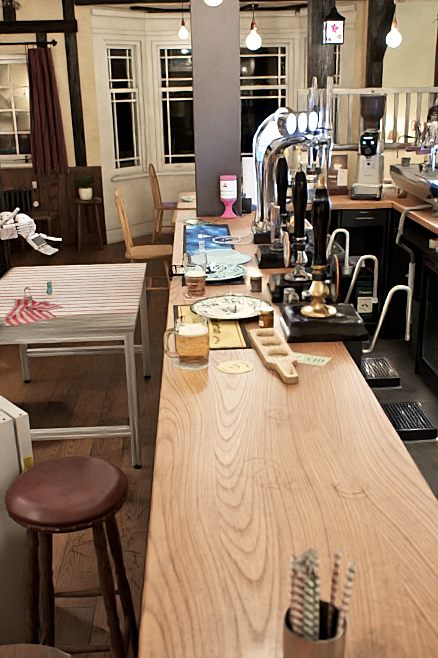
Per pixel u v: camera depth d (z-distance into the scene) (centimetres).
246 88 875.2
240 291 264.7
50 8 779.0
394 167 498.2
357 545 118.6
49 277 418.3
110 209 858.0
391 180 539.9
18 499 192.5
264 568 113.5
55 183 793.3
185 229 378.7
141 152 883.4
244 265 302.3
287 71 875.1
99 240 827.1
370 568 112.9
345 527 123.5
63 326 332.6
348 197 519.2
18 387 457.1
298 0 783.2
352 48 808.1
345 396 174.8
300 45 857.8
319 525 124.2
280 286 249.3
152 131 882.8
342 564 114.0
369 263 549.6
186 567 114.1
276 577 111.3
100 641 246.3
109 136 835.4
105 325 332.7
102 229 858.5
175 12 835.3
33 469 206.4
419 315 451.4
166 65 867.3
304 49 855.8
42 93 796.0
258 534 122.1
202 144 402.8
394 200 502.2
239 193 412.5
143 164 887.3
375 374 264.2
